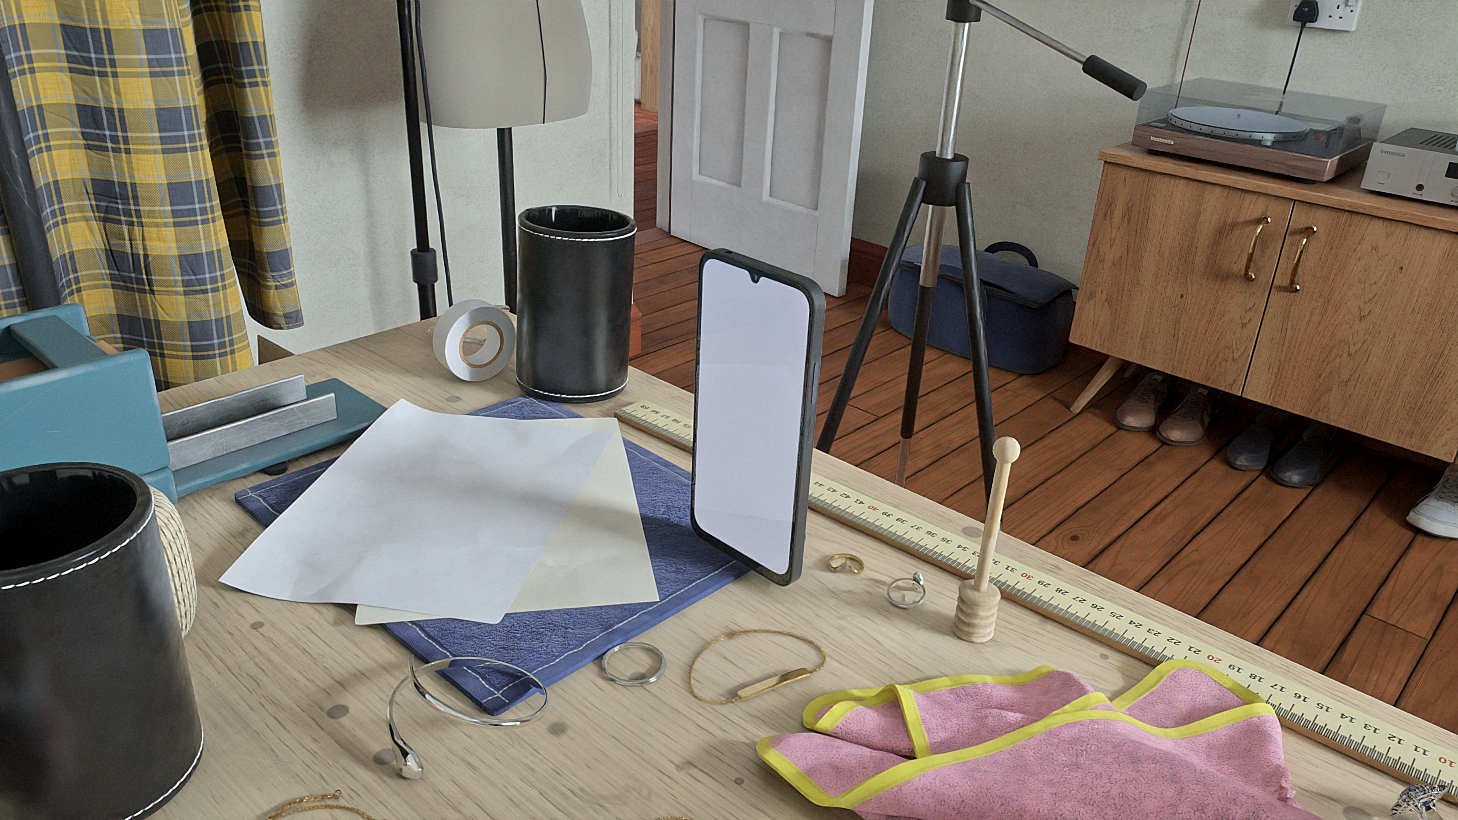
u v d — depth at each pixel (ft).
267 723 1.531
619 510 2.060
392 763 1.474
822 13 10.627
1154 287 8.276
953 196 4.730
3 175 2.746
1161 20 9.079
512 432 2.320
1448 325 7.025
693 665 1.688
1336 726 1.606
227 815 1.381
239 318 3.749
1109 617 1.825
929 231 4.870
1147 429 8.948
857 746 1.480
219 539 1.938
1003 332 9.783
